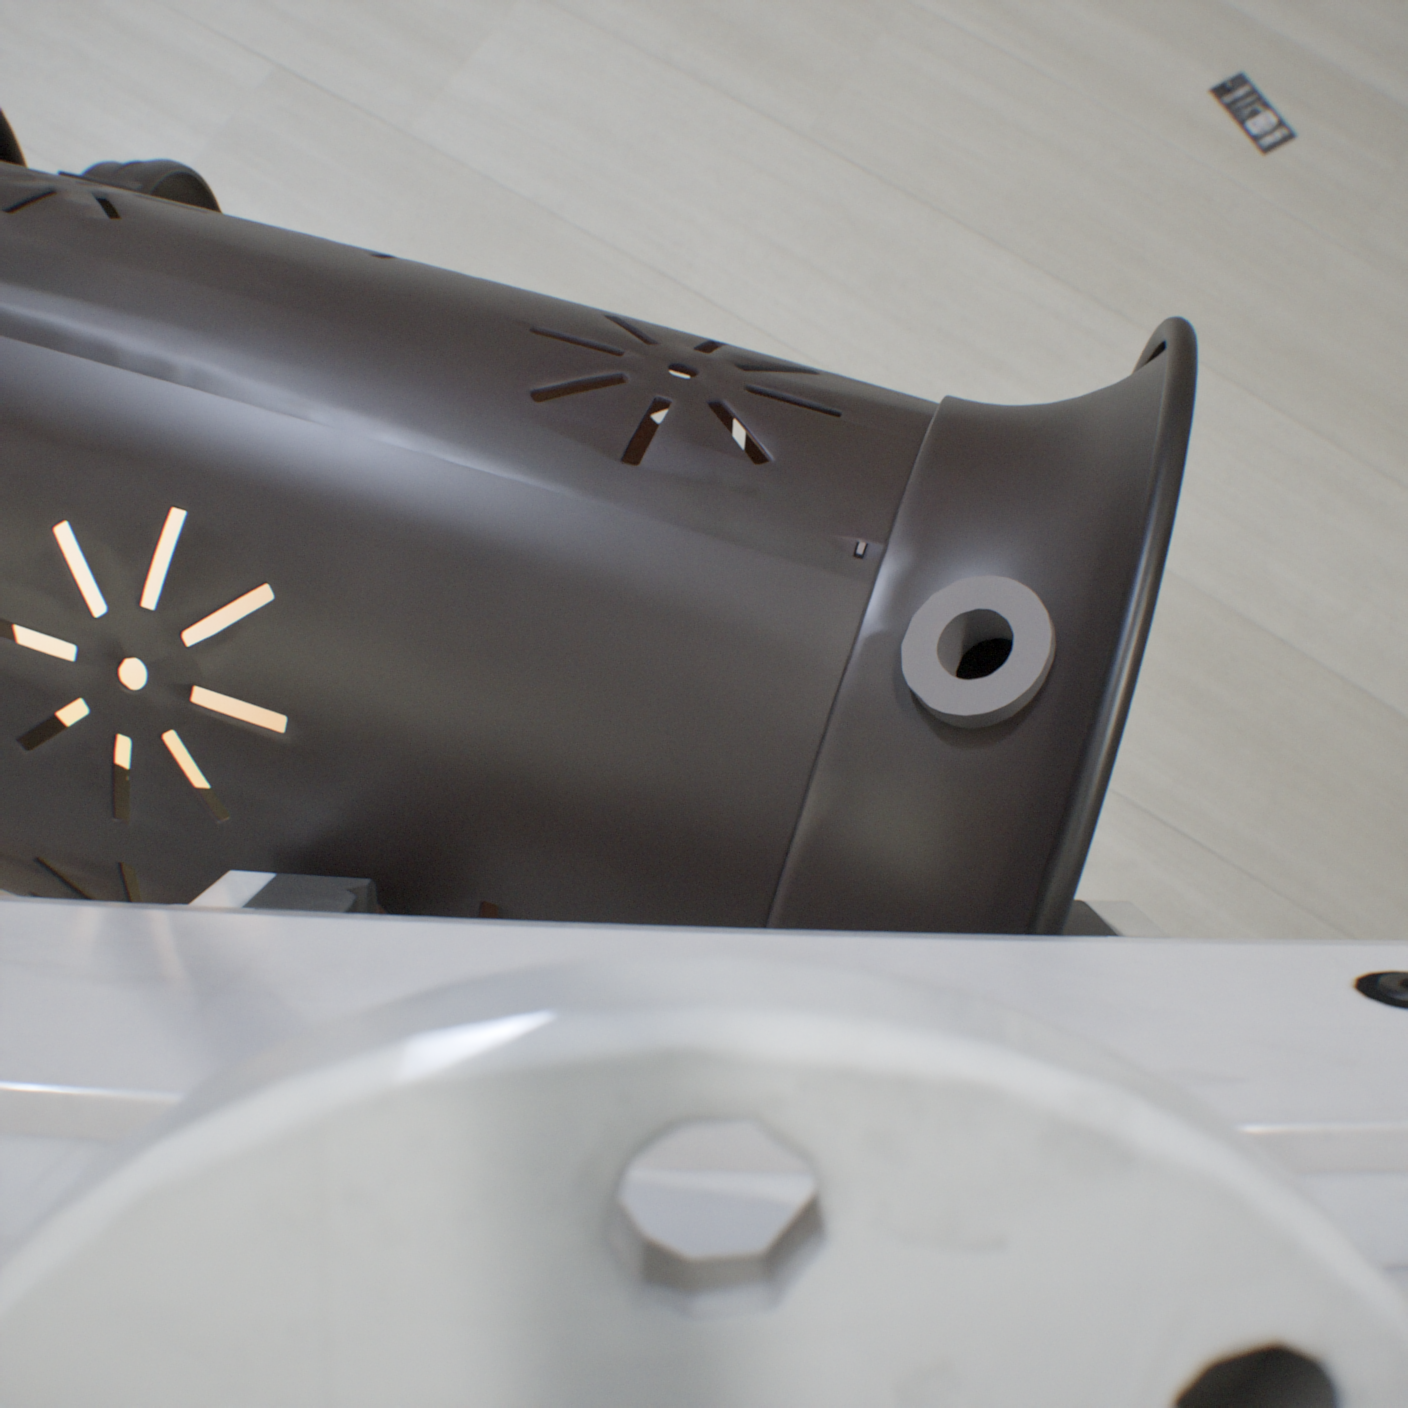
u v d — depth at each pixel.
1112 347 1.376
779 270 1.378
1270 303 1.399
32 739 0.226
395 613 0.153
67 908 0.104
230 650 0.155
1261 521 1.340
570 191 1.389
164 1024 0.084
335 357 0.164
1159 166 1.431
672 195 1.393
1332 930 1.249
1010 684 0.140
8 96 1.390
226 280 0.171
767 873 0.149
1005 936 0.110
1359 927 1.251
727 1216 0.070
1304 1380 0.052
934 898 0.142
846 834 0.146
